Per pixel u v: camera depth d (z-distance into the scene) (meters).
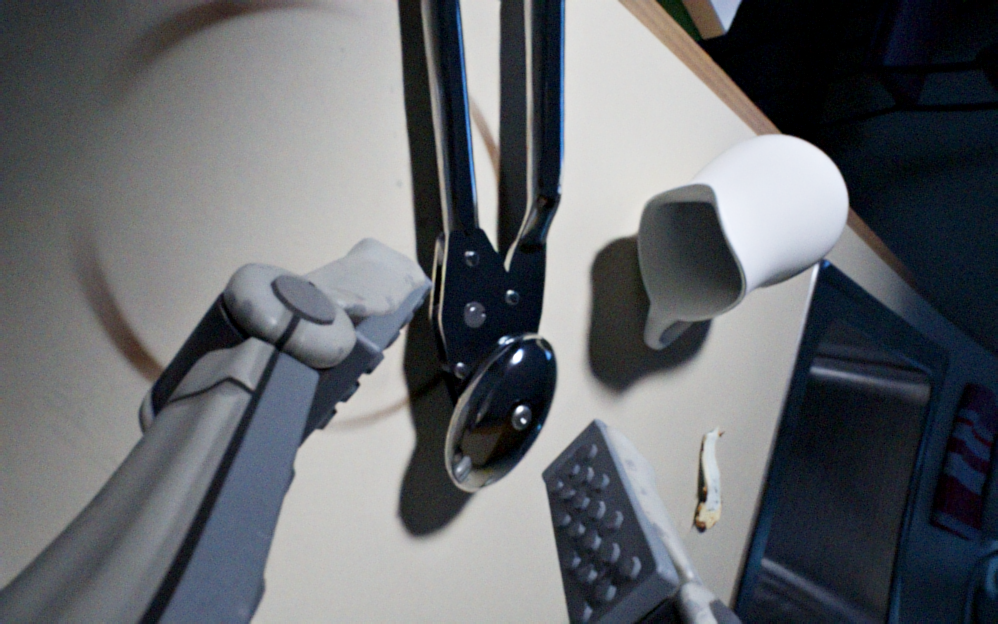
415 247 0.177
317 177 0.153
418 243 0.178
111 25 0.120
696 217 0.278
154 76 0.125
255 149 0.142
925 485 0.779
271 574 0.163
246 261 0.145
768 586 0.770
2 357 0.118
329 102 0.152
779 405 0.395
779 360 0.382
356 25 0.153
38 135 0.116
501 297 0.180
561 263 0.223
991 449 1.046
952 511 0.815
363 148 0.161
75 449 0.127
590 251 0.234
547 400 0.184
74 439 0.127
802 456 0.813
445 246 0.167
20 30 0.114
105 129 0.121
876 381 0.758
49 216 0.118
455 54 0.158
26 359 0.120
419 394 0.187
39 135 0.116
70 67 0.117
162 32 0.124
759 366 0.362
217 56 0.132
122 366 0.130
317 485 0.169
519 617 0.242
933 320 0.665
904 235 1.926
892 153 2.007
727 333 0.326
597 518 0.074
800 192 0.218
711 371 0.320
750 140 0.244
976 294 1.761
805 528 0.792
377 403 0.178
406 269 0.076
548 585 0.252
